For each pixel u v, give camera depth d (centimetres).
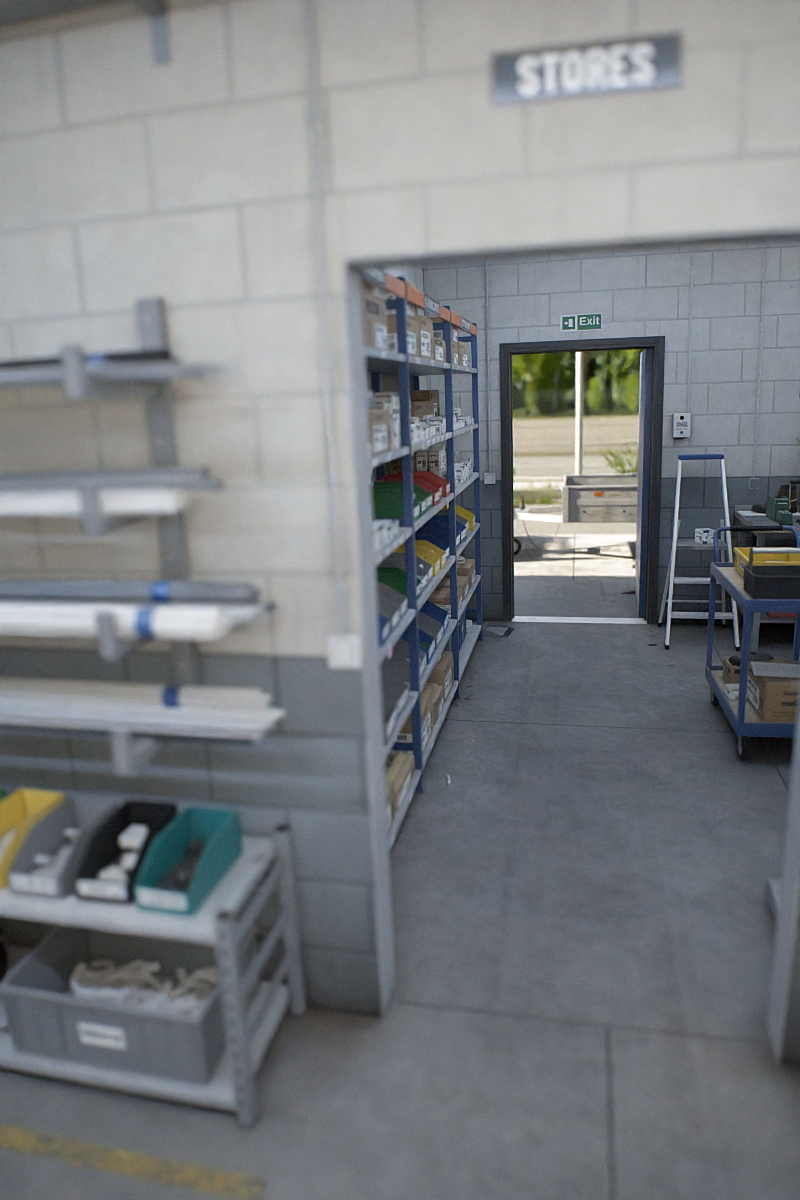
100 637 182.5
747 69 161.2
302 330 194.2
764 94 161.5
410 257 186.7
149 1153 194.7
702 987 243.0
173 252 196.6
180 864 211.7
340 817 224.2
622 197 172.2
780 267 546.7
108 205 197.2
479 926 277.6
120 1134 200.3
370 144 180.8
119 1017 205.9
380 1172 187.9
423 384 605.8
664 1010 234.7
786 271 546.3
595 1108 202.8
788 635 580.7
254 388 200.2
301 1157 192.7
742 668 373.7
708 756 397.1
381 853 231.9
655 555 610.4
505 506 626.5
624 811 349.3
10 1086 215.8
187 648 217.7
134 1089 207.1
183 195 192.6
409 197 181.7
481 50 171.0
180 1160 192.7
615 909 283.0
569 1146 192.4
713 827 332.7
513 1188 182.3
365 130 180.3
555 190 174.7
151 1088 205.6
